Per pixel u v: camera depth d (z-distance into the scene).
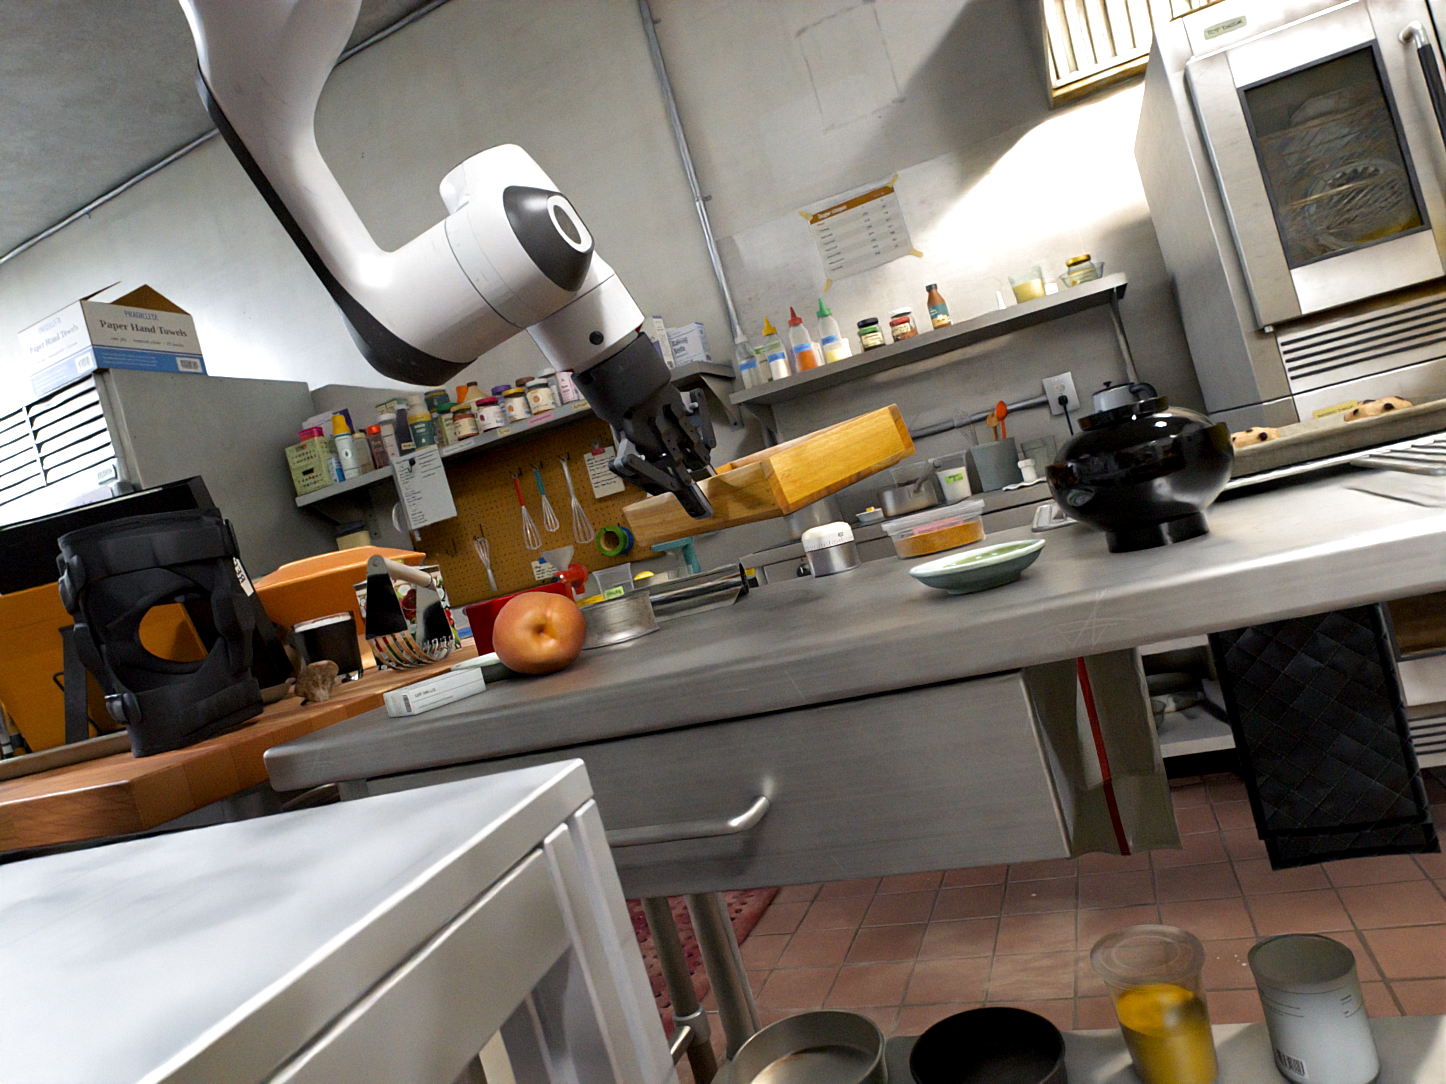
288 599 1.352
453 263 0.606
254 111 0.543
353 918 0.210
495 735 0.659
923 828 0.565
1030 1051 1.079
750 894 2.335
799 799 0.593
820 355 2.956
